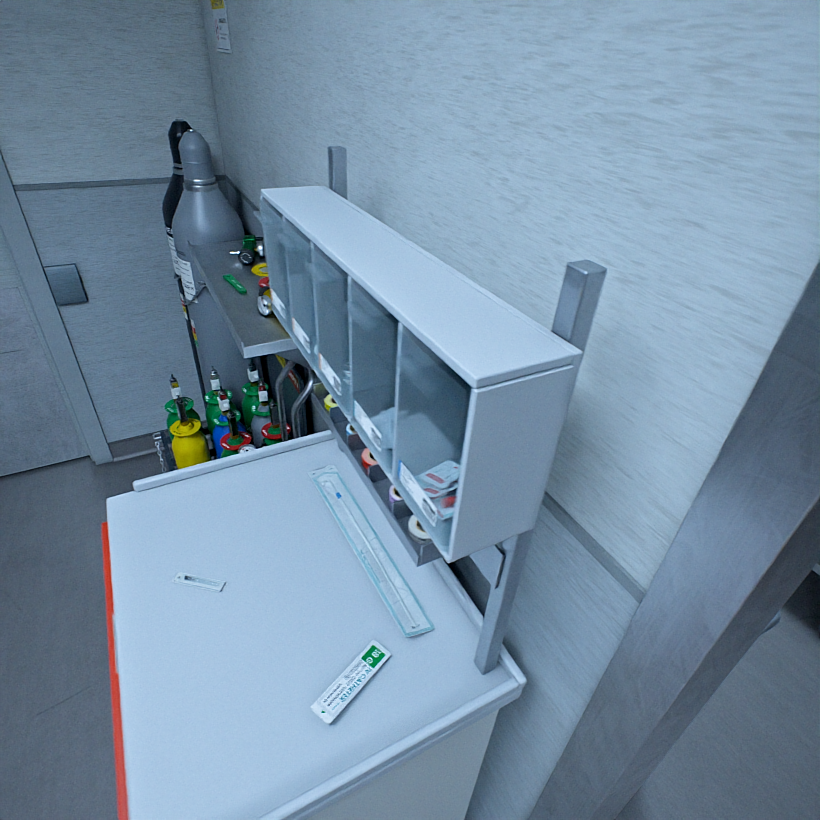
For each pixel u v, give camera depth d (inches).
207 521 37.28
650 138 16.68
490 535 19.51
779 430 14.75
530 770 34.60
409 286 20.00
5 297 77.54
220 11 59.80
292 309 31.45
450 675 29.03
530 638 30.61
